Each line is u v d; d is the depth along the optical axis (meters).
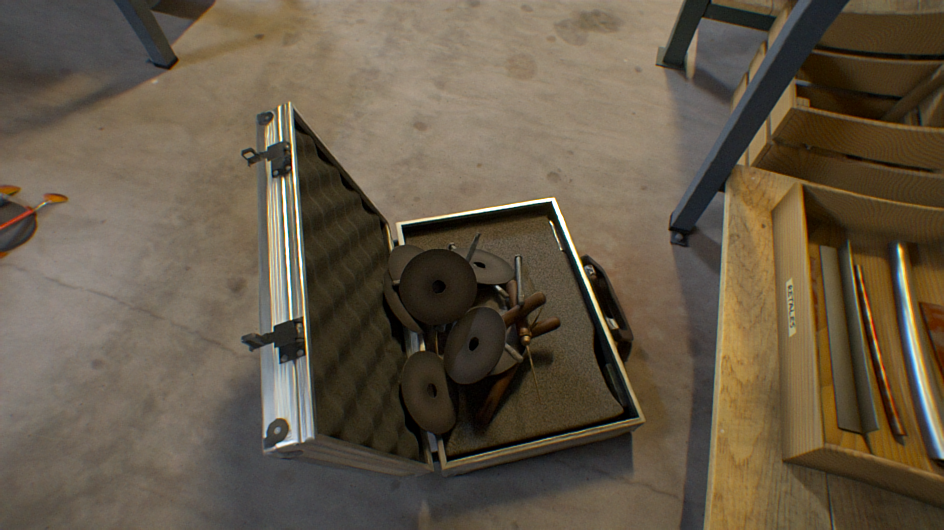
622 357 0.900
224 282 0.948
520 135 1.175
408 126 1.177
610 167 1.133
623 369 0.812
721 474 0.631
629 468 0.803
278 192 0.600
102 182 1.061
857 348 0.697
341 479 0.779
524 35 1.369
